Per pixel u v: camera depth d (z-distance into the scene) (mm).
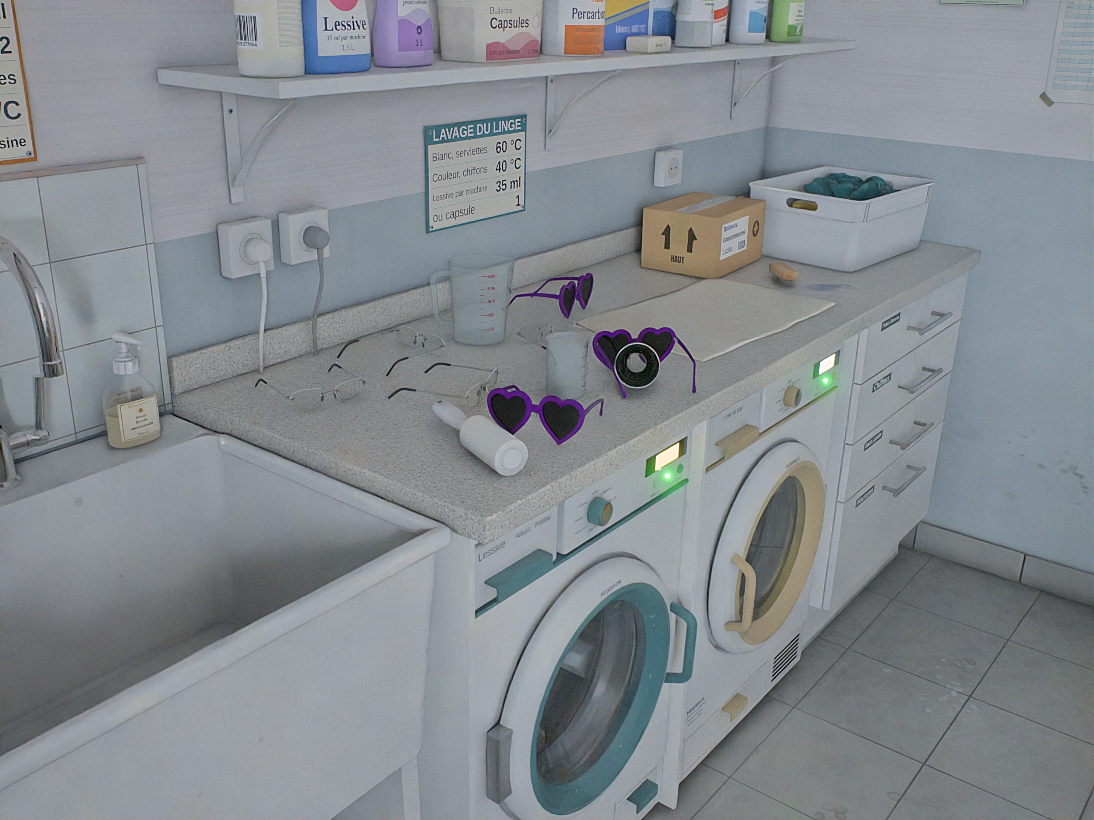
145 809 1100
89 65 1474
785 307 2216
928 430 2847
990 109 2709
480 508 1361
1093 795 2213
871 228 2506
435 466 1474
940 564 3083
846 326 2137
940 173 2828
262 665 1174
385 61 1636
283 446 1556
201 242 1684
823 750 2324
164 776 1107
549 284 2357
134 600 1589
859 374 2341
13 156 1418
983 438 2955
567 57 1939
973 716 2444
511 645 1570
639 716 1882
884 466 2622
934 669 2609
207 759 1150
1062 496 2867
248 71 1438
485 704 1554
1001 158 2725
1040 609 2871
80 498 1488
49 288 1500
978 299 2859
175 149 1609
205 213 1677
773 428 2118
